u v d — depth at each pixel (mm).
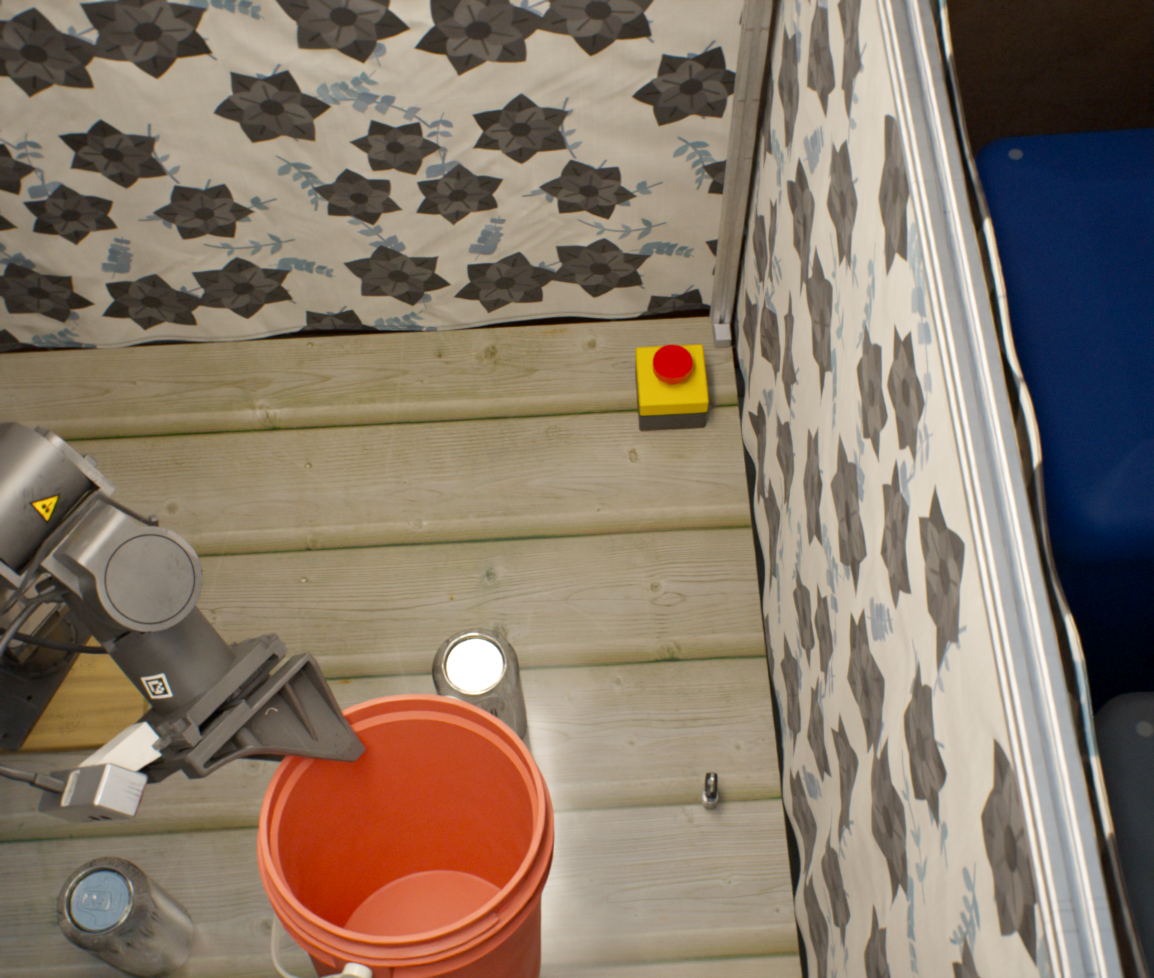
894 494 888
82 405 1608
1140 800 1315
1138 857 1297
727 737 1442
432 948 880
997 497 614
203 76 1291
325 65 1279
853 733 1073
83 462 895
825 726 1167
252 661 922
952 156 682
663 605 1501
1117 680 1931
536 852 906
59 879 1392
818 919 1265
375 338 1639
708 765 1430
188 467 1574
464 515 1546
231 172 1404
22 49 1250
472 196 1449
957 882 779
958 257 664
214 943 1365
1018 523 604
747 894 1378
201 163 1385
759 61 1268
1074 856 551
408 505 1552
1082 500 1440
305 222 1475
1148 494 1439
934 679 802
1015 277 1559
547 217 1491
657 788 1421
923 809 857
